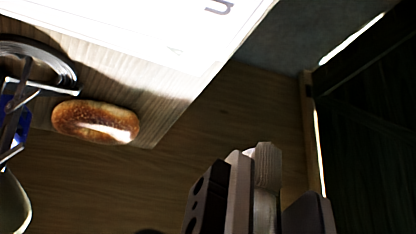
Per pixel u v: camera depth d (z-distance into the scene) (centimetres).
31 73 39.4
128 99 43.8
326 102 172.0
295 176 171.9
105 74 39.2
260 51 178.8
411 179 124.8
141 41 33.8
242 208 10.5
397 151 132.4
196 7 29.4
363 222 139.4
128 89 41.7
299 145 180.6
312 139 173.5
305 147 175.3
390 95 140.7
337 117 165.4
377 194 136.3
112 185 135.3
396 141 133.8
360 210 142.0
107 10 30.0
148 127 50.5
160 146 149.6
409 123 130.3
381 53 147.1
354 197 146.2
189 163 151.9
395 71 141.0
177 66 37.1
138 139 54.2
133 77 39.5
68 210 125.7
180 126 157.2
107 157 138.7
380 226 132.1
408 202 124.0
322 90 176.5
